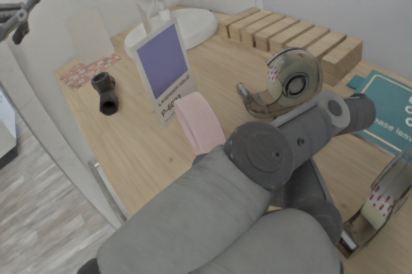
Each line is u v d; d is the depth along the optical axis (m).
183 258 0.051
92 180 0.810
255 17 0.447
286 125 0.086
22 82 0.551
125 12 0.652
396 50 0.308
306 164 0.100
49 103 0.633
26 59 0.543
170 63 0.318
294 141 0.083
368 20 0.322
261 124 0.080
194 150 0.292
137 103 0.397
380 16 0.301
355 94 0.114
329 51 0.340
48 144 0.666
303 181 0.086
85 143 0.754
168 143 0.323
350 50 0.321
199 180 0.066
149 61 0.291
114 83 0.432
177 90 0.342
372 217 0.163
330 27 0.391
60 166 0.718
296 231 0.059
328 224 0.065
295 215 0.065
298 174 0.093
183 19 0.534
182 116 0.259
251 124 0.079
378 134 0.252
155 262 0.050
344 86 0.326
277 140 0.079
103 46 0.539
